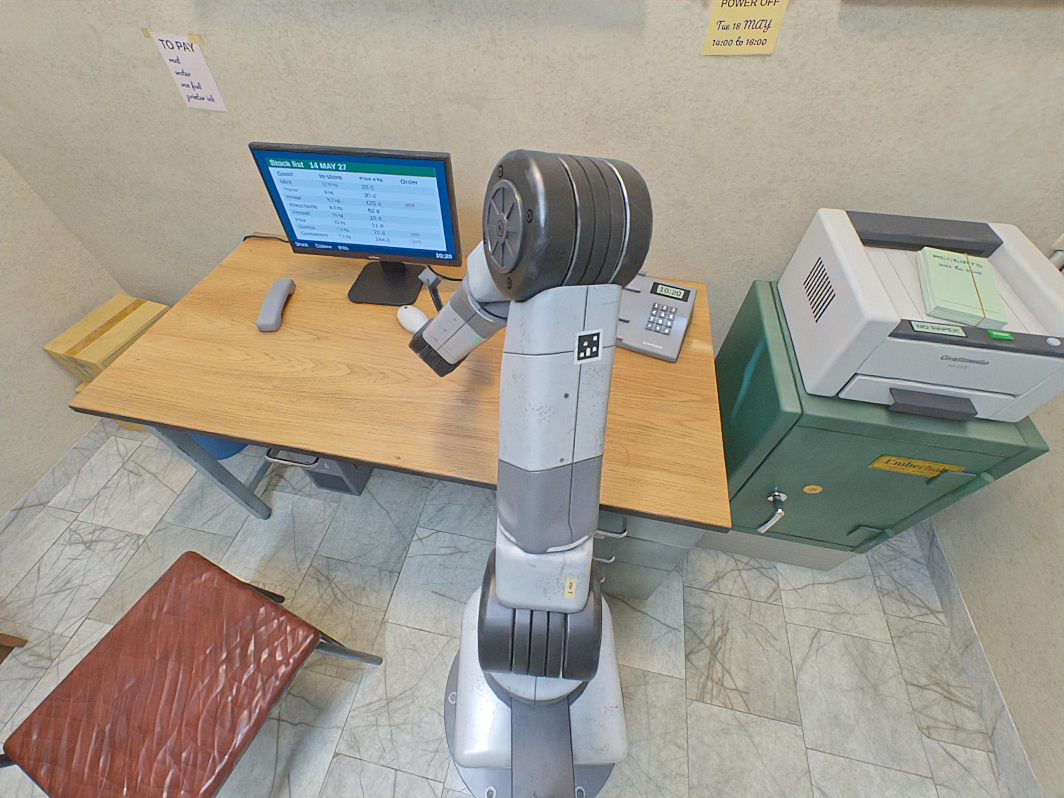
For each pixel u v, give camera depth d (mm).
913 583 1377
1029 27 700
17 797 1078
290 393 939
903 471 904
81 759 758
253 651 859
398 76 940
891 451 867
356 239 1043
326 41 916
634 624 1311
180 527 1513
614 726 542
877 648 1266
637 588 1173
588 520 385
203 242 1437
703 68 824
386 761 1116
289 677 840
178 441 1132
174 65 1015
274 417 899
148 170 1260
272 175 957
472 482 811
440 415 898
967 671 1222
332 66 951
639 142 944
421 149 1052
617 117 916
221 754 760
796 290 955
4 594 1379
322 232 1043
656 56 825
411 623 1317
